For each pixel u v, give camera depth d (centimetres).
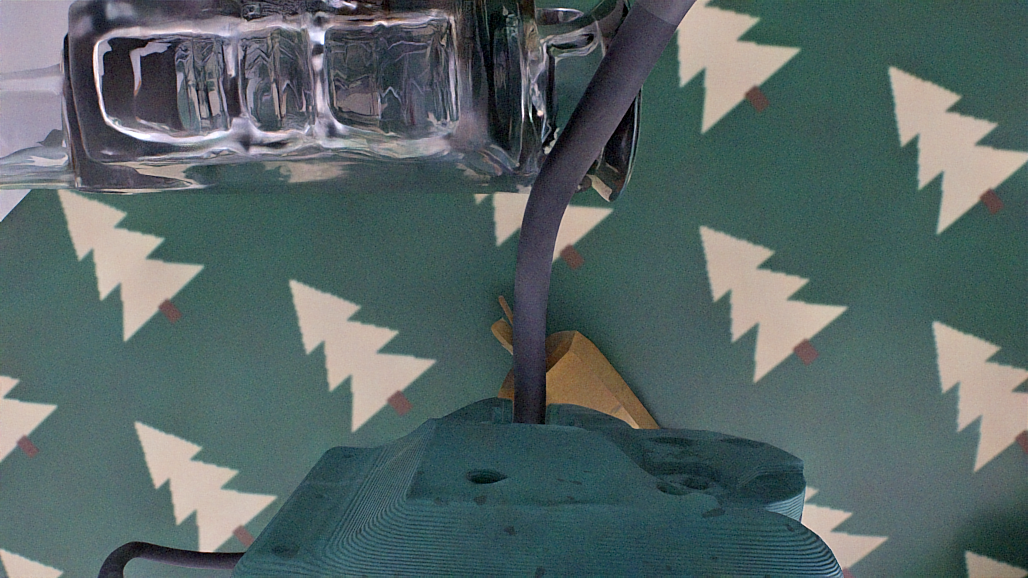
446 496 6.9
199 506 22.1
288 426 21.6
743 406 21.1
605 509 6.8
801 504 7.9
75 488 22.1
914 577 21.7
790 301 20.6
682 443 9.1
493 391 21.2
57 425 21.8
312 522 7.8
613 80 10.5
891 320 20.6
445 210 20.5
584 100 11.0
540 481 7.4
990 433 21.0
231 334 21.2
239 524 22.1
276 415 21.6
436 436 8.5
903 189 20.0
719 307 20.7
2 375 21.7
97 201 20.7
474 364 21.1
